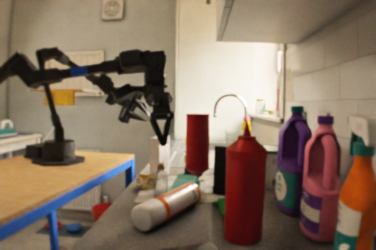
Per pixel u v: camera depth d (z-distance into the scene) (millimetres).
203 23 2073
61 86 2654
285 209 668
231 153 522
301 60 1020
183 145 2027
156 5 2575
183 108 2114
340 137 713
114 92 650
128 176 1252
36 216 608
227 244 521
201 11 2069
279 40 1022
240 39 1032
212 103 2102
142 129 2643
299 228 582
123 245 509
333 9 649
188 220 638
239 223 516
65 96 2337
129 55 634
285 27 844
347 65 672
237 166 514
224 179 902
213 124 2109
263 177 521
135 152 2658
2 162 1000
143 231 574
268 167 864
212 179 1005
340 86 714
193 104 2109
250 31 913
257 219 518
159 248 503
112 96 1046
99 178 938
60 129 1033
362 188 375
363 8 575
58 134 1036
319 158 552
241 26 857
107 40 2615
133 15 2591
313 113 907
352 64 646
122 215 658
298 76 1057
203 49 2084
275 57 2059
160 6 2574
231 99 2093
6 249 1969
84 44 2628
